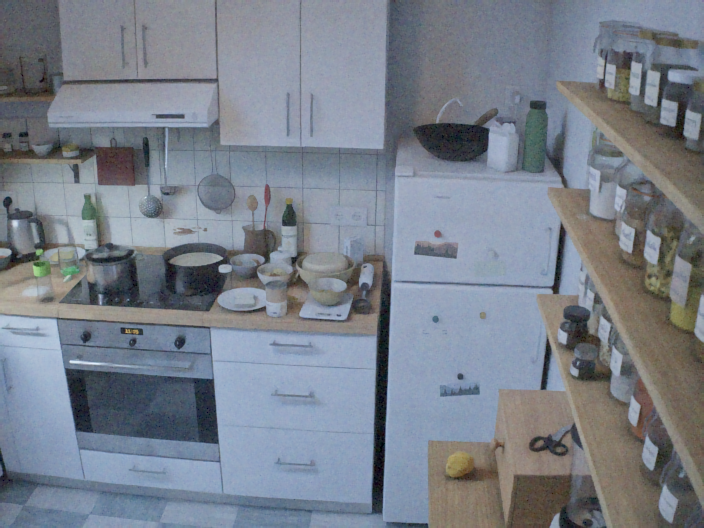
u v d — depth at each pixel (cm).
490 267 261.1
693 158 106.3
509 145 255.7
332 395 288.3
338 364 283.3
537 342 265.2
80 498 316.9
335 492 305.1
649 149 110.2
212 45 271.6
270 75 274.3
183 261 320.7
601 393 146.3
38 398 299.6
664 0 155.2
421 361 276.0
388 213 323.9
